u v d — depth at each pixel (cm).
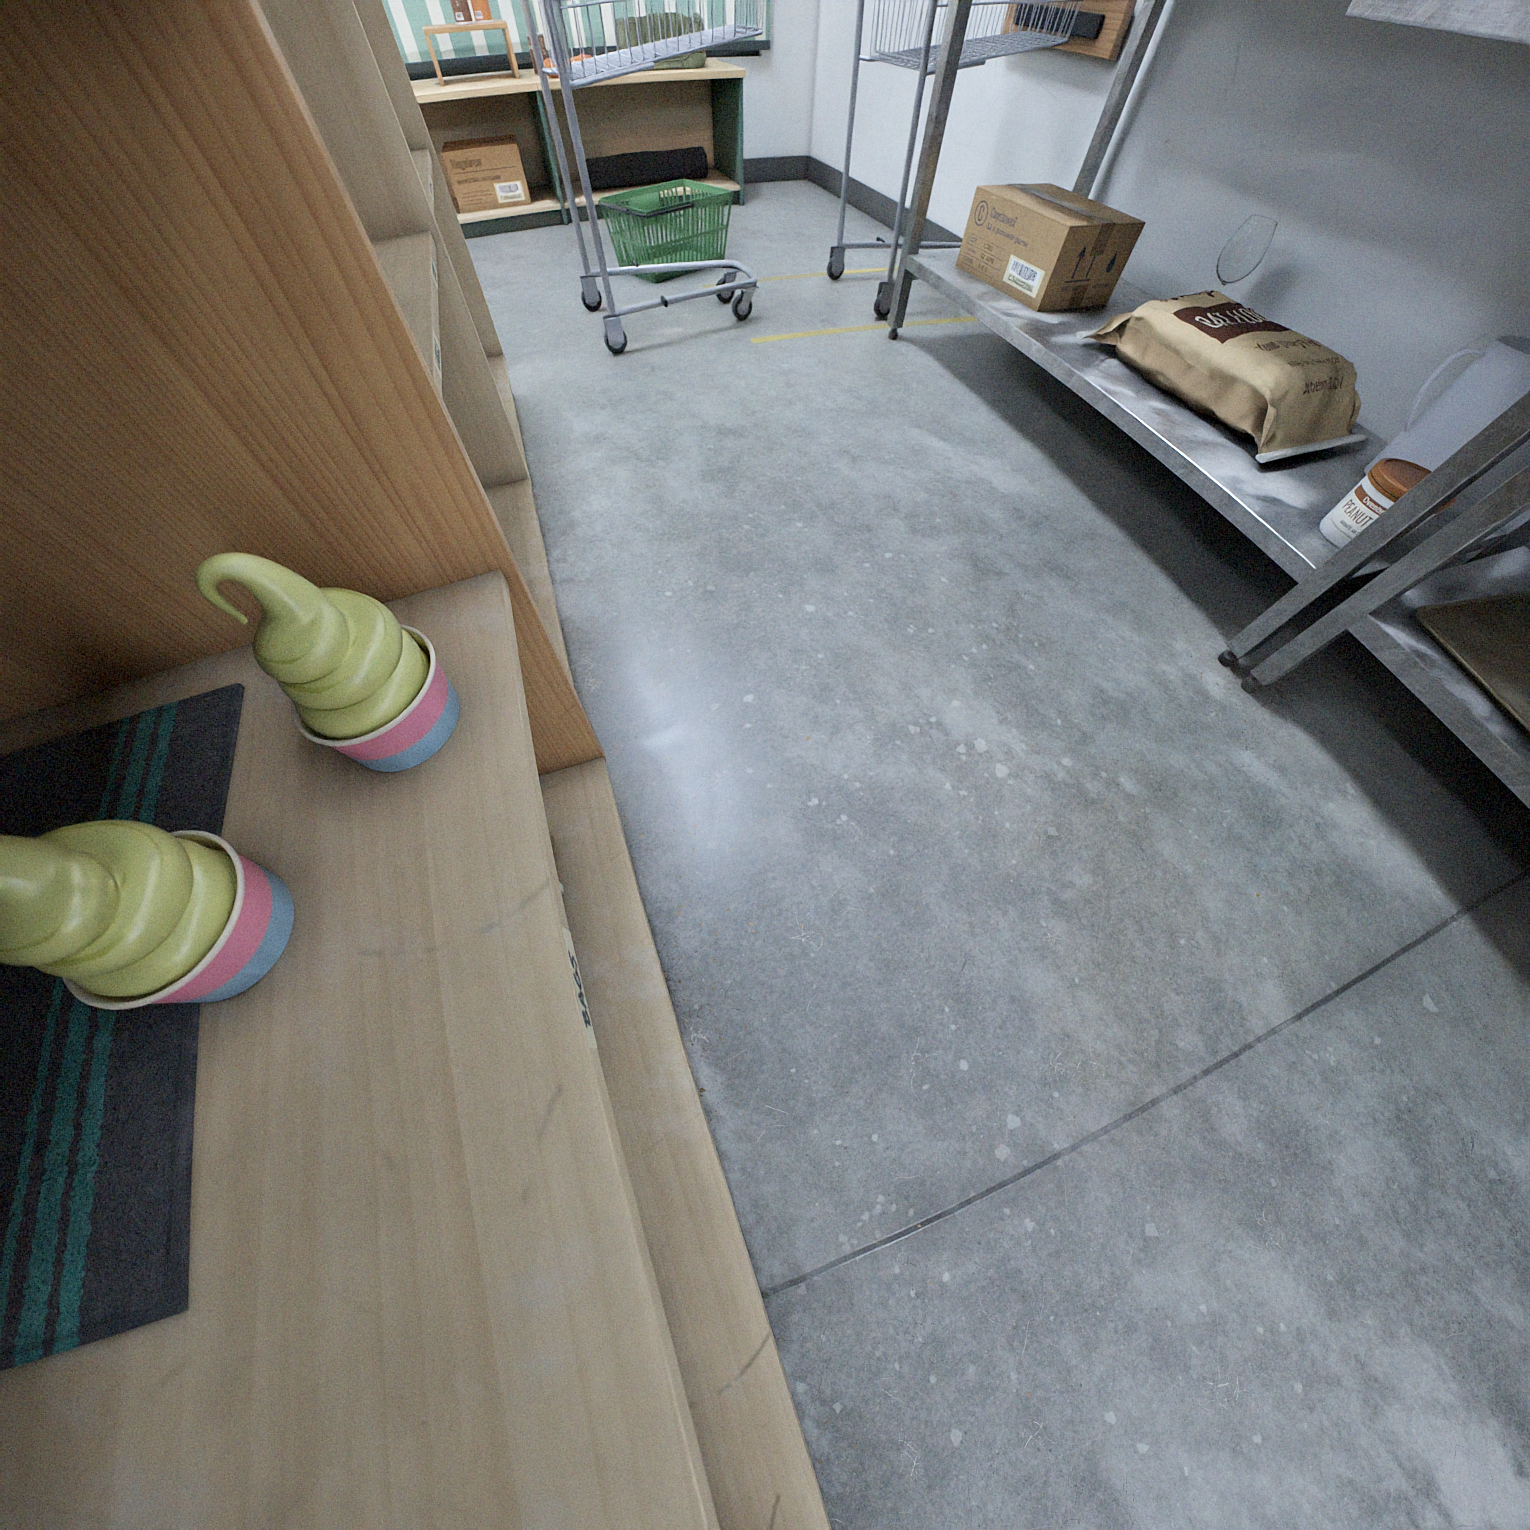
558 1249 21.1
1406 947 68.0
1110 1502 43.4
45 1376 18.2
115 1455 17.3
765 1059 63.5
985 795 79.6
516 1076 24.3
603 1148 23.0
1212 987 66.2
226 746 32.3
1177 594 101.0
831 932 70.6
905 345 150.9
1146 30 100.5
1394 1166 55.7
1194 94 101.8
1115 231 103.1
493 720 33.5
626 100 205.6
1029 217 105.4
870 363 144.3
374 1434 17.9
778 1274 53.1
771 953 69.4
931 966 68.4
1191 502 116.4
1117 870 74.1
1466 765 82.7
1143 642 94.6
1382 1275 50.8
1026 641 93.9
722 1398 40.8
